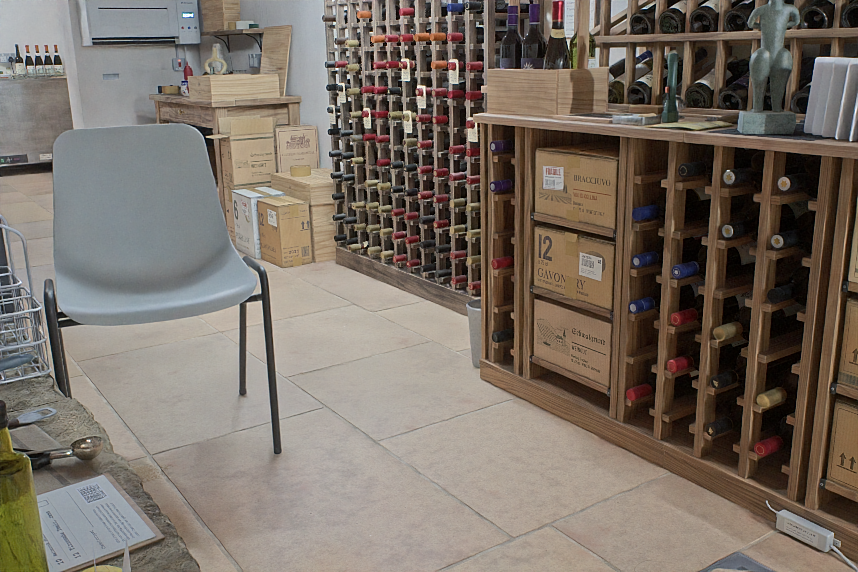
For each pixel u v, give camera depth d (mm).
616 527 1921
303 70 4881
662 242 2150
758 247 1840
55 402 1554
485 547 1857
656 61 2362
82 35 5692
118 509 1164
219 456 2303
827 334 1739
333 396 2683
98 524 1128
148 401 2679
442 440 2367
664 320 2098
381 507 2029
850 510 1835
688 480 2115
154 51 6041
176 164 2440
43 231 5319
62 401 1555
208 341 3221
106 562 1053
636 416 2321
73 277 2276
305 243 4314
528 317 2542
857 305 1683
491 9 3028
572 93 2357
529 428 2428
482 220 2649
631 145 2090
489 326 2715
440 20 3288
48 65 8137
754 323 1882
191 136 2449
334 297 3755
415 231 3729
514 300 2584
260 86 4809
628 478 2136
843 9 1915
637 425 2267
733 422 2007
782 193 1816
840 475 1778
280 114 4954
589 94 2395
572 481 2128
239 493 2109
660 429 2174
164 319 2064
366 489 2113
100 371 2942
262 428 2468
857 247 1658
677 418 2169
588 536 1888
